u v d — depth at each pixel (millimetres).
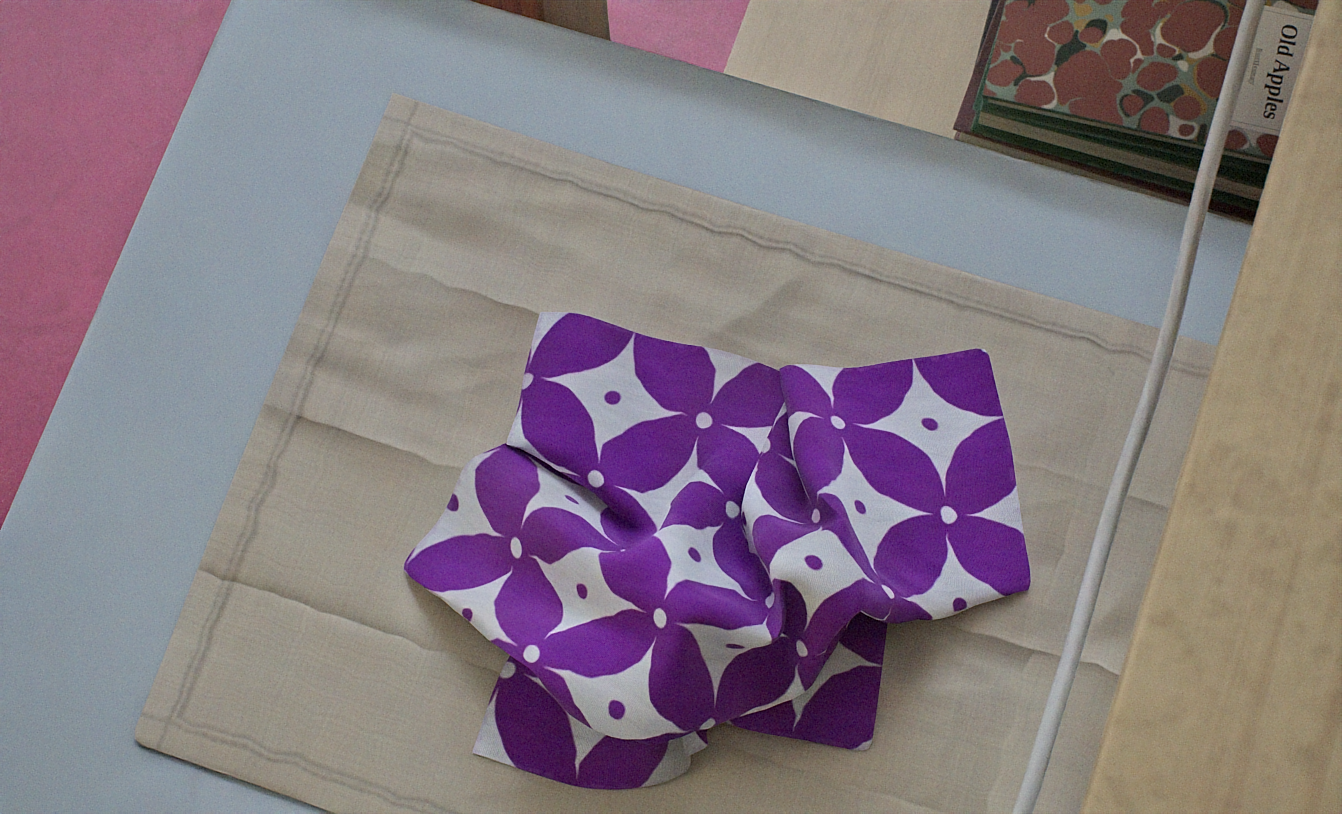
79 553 1056
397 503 1057
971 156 1099
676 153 1103
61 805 1023
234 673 1037
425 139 1108
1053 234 1086
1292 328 590
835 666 1030
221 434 1070
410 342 1079
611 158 1103
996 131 1728
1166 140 1692
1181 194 1713
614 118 1109
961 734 1021
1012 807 1007
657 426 1063
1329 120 605
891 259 1084
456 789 1020
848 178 1097
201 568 1051
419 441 1065
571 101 1112
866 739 1020
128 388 1077
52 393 1958
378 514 1056
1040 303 1076
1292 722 561
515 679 1031
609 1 2046
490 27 1124
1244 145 1673
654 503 1051
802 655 1007
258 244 1096
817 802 1014
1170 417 1059
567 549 1018
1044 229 1087
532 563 1030
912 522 1037
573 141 1106
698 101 1110
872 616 1008
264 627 1042
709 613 994
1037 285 1080
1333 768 558
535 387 1066
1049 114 1700
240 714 1031
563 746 1023
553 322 1076
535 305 1082
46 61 2045
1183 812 556
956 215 1090
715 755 1021
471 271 1088
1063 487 1051
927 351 1071
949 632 1034
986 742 1020
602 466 1050
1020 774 1012
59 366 1964
